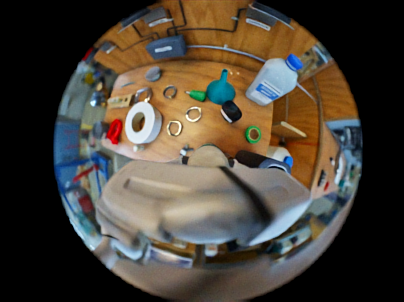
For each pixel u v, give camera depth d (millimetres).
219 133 316
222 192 65
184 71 293
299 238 686
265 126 308
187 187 65
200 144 321
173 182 68
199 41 177
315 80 151
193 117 313
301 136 320
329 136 178
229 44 175
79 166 1021
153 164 89
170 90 304
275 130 415
